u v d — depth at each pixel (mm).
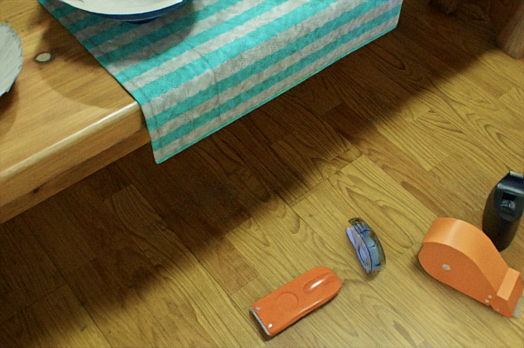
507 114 1270
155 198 1134
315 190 1148
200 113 720
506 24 1343
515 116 1267
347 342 967
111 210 1117
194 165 1182
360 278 1036
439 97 1299
